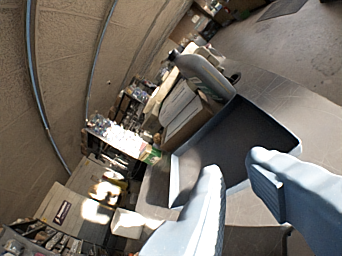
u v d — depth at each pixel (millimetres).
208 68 244
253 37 1784
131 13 1630
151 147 515
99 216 2431
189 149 343
